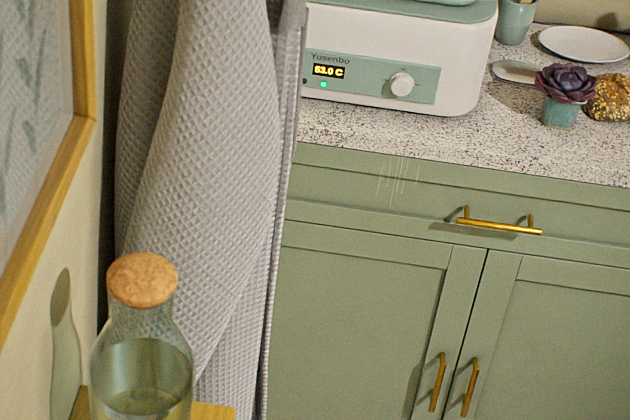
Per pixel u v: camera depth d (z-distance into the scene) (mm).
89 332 1098
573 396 2044
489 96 1813
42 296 890
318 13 1651
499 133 1742
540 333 1950
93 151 999
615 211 1760
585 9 1981
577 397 2044
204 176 993
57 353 972
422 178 1749
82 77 806
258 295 1191
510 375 2026
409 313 1952
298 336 2019
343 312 1968
